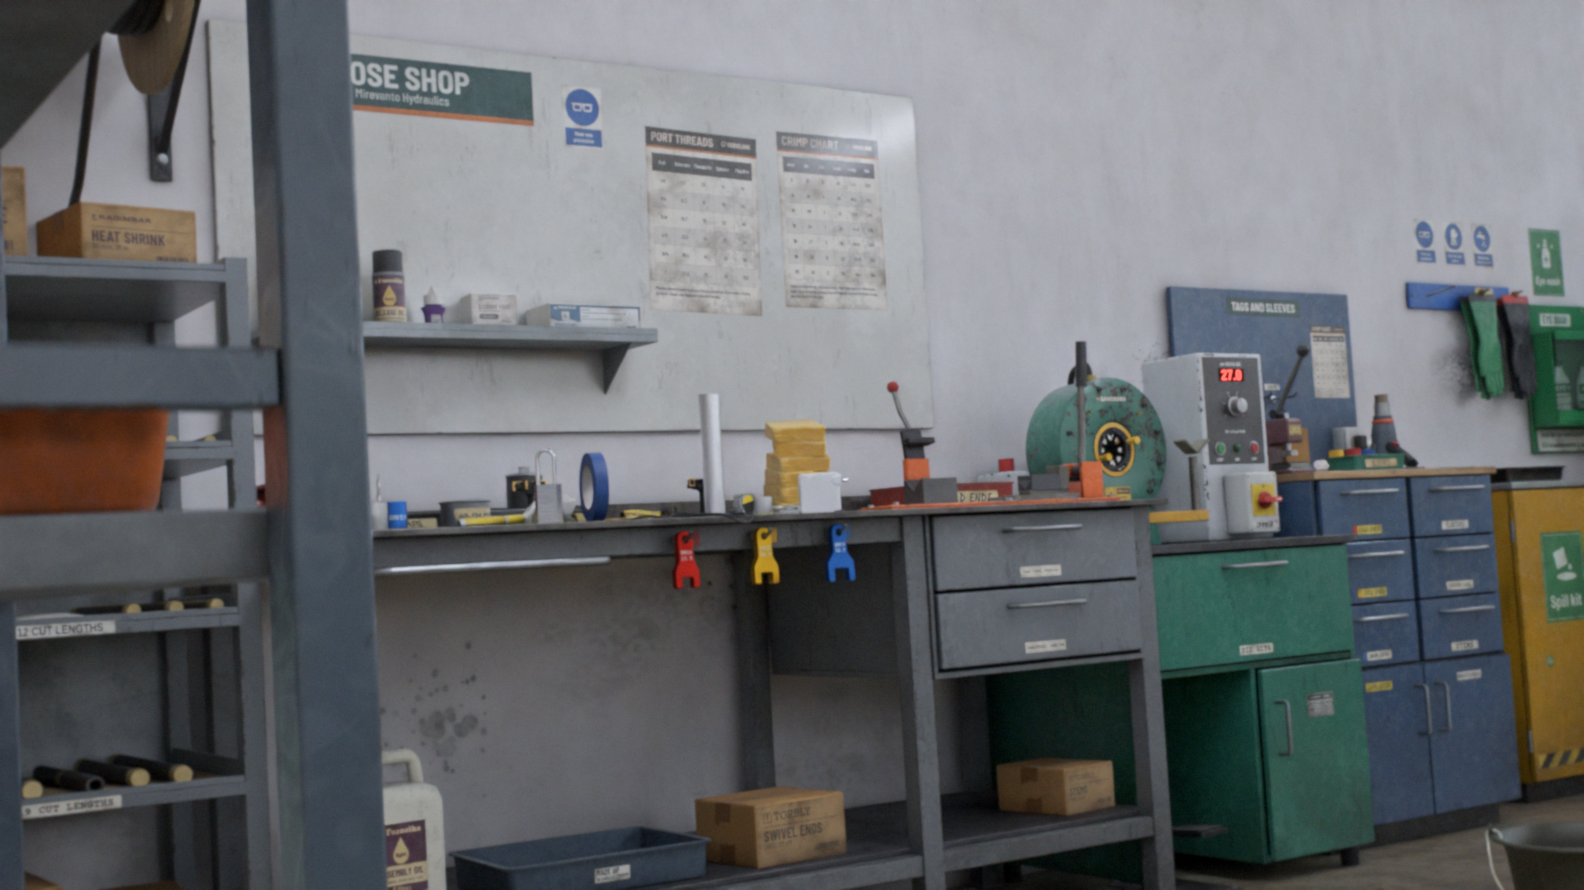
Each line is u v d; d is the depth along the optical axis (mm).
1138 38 5125
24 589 736
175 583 774
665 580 4168
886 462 4532
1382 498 4798
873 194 4559
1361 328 5531
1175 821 4544
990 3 4841
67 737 3421
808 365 4411
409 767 3287
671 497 4195
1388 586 4782
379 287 3742
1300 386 5320
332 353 776
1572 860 3223
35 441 772
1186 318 5093
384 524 3076
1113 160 5034
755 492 4318
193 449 3104
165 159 3618
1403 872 4377
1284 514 4745
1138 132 5095
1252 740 4332
